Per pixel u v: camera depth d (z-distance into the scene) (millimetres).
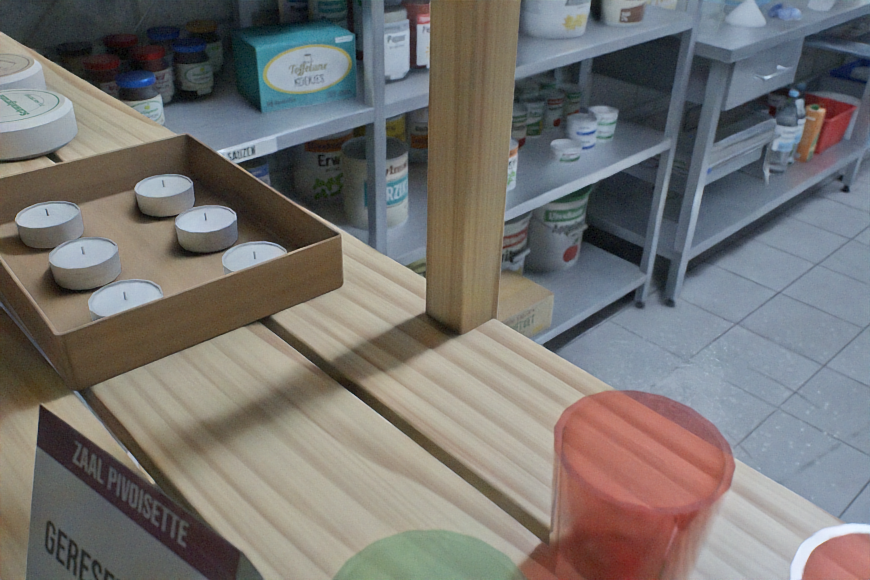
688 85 2467
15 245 505
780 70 2563
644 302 2795
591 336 2615
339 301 461
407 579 301
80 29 1618
